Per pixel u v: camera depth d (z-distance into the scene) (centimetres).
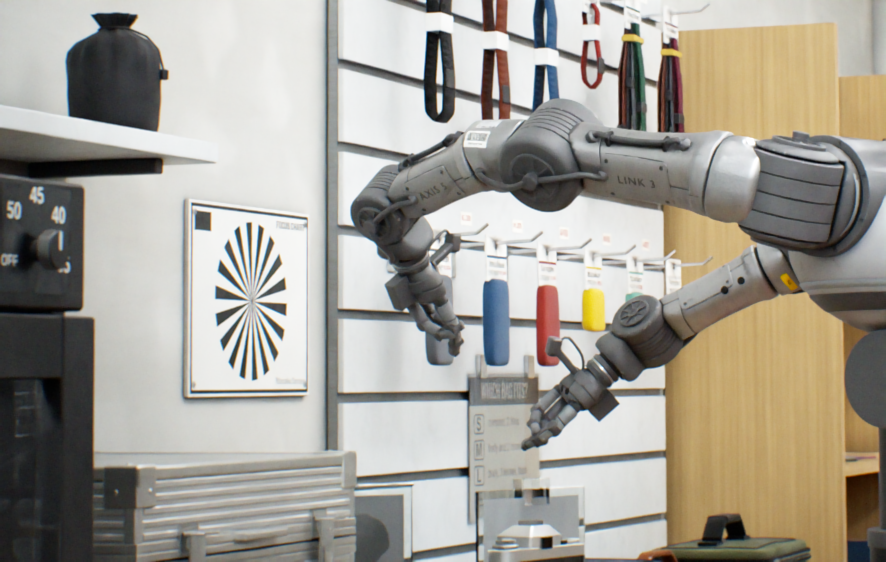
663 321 286.9
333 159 318.6
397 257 263.5
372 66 327.5
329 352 316.4
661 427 429.3
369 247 324.0
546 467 381.3
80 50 252.1
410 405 333.8
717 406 435.1
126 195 273.3
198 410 286.0
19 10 255.2
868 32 588.4
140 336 274.8
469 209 355.2
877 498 502.1
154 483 198.2
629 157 242.3
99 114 249.4
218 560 207.9
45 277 172.7
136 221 275.0
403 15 336.9
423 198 257.6
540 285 360.9
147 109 251.5
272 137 305.8
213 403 289.4
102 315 267.7
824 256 241.6
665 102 418.6
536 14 366.3
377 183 261.4
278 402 304.4
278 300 304.0
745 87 438.5
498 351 342.7
